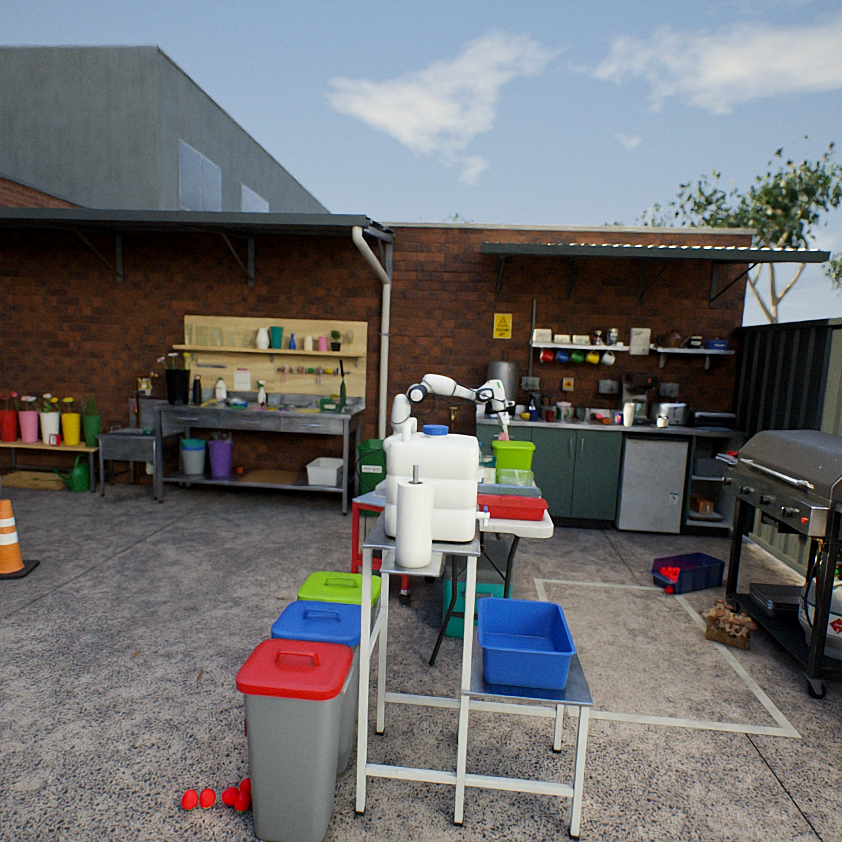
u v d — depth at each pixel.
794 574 3.966
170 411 4.941
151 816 1.740
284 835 1.657
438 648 2.619
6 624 2.850
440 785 1.911
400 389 5.331
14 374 5.669
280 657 1.701
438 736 2.153
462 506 1.683
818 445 2.683
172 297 5.422
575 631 3.016
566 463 4.691
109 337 5.528
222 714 2.230
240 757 2.003
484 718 2.270
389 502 1.715
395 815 1.781
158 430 4.974
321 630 1.872
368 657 1.717
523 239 5.068
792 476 2.664
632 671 2.654
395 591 3.423
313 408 5.166
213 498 5.285
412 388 3.230
